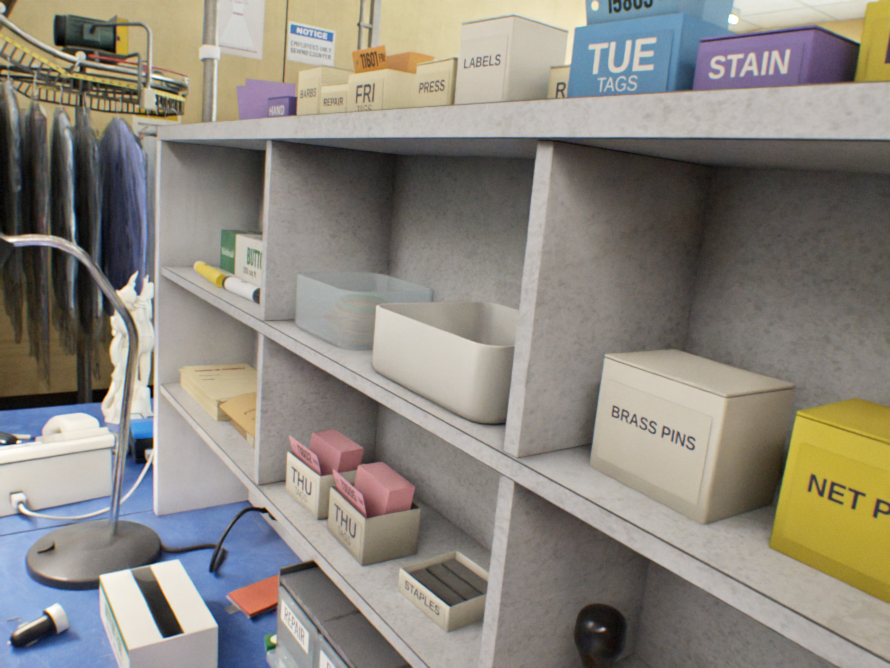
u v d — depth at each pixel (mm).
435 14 4637
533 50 449
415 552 600
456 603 505
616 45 351
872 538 269
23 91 3428
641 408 348
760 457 335
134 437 1185
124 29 2771
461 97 475
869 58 277
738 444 322
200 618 727
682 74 329
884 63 273
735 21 5242
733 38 305
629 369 355
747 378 343
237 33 3950
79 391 3147
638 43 341
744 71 299
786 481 297
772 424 334
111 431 1307
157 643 684
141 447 1194
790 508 295
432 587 523
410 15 4536
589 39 364
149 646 680
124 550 891
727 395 309
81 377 3132
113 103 3671
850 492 275
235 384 933
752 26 5675
